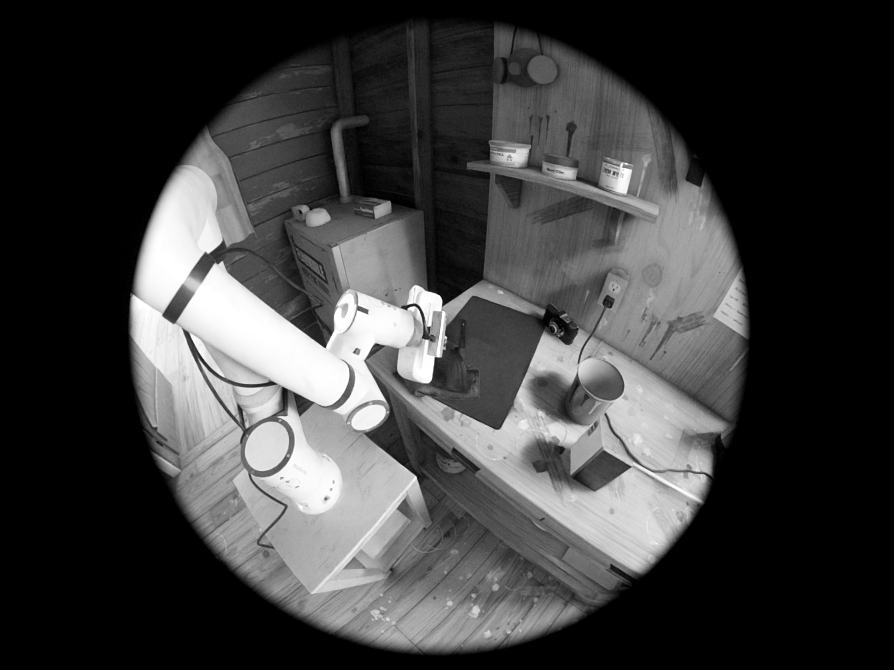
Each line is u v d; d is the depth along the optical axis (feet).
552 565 2.613
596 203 1.904
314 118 3.342
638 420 1.854
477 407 2.068
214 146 2.386
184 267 0.541
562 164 1.634
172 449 3.908
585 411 1.764
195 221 0.641
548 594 2.737
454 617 2.616
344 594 2.810
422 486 4.231
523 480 1.627
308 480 1.372
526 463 1.716
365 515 1.566
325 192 4.289
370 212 3.367
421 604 2.775
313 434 2.014
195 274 0.572
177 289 0.533
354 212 3.599
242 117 2.508
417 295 1.900
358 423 1.343
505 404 2.076
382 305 1.559
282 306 4.733
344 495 1.663
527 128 1.931
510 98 1.841
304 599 2.647
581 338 2.597
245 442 1.229
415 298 1.894
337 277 3.108
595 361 1.881
